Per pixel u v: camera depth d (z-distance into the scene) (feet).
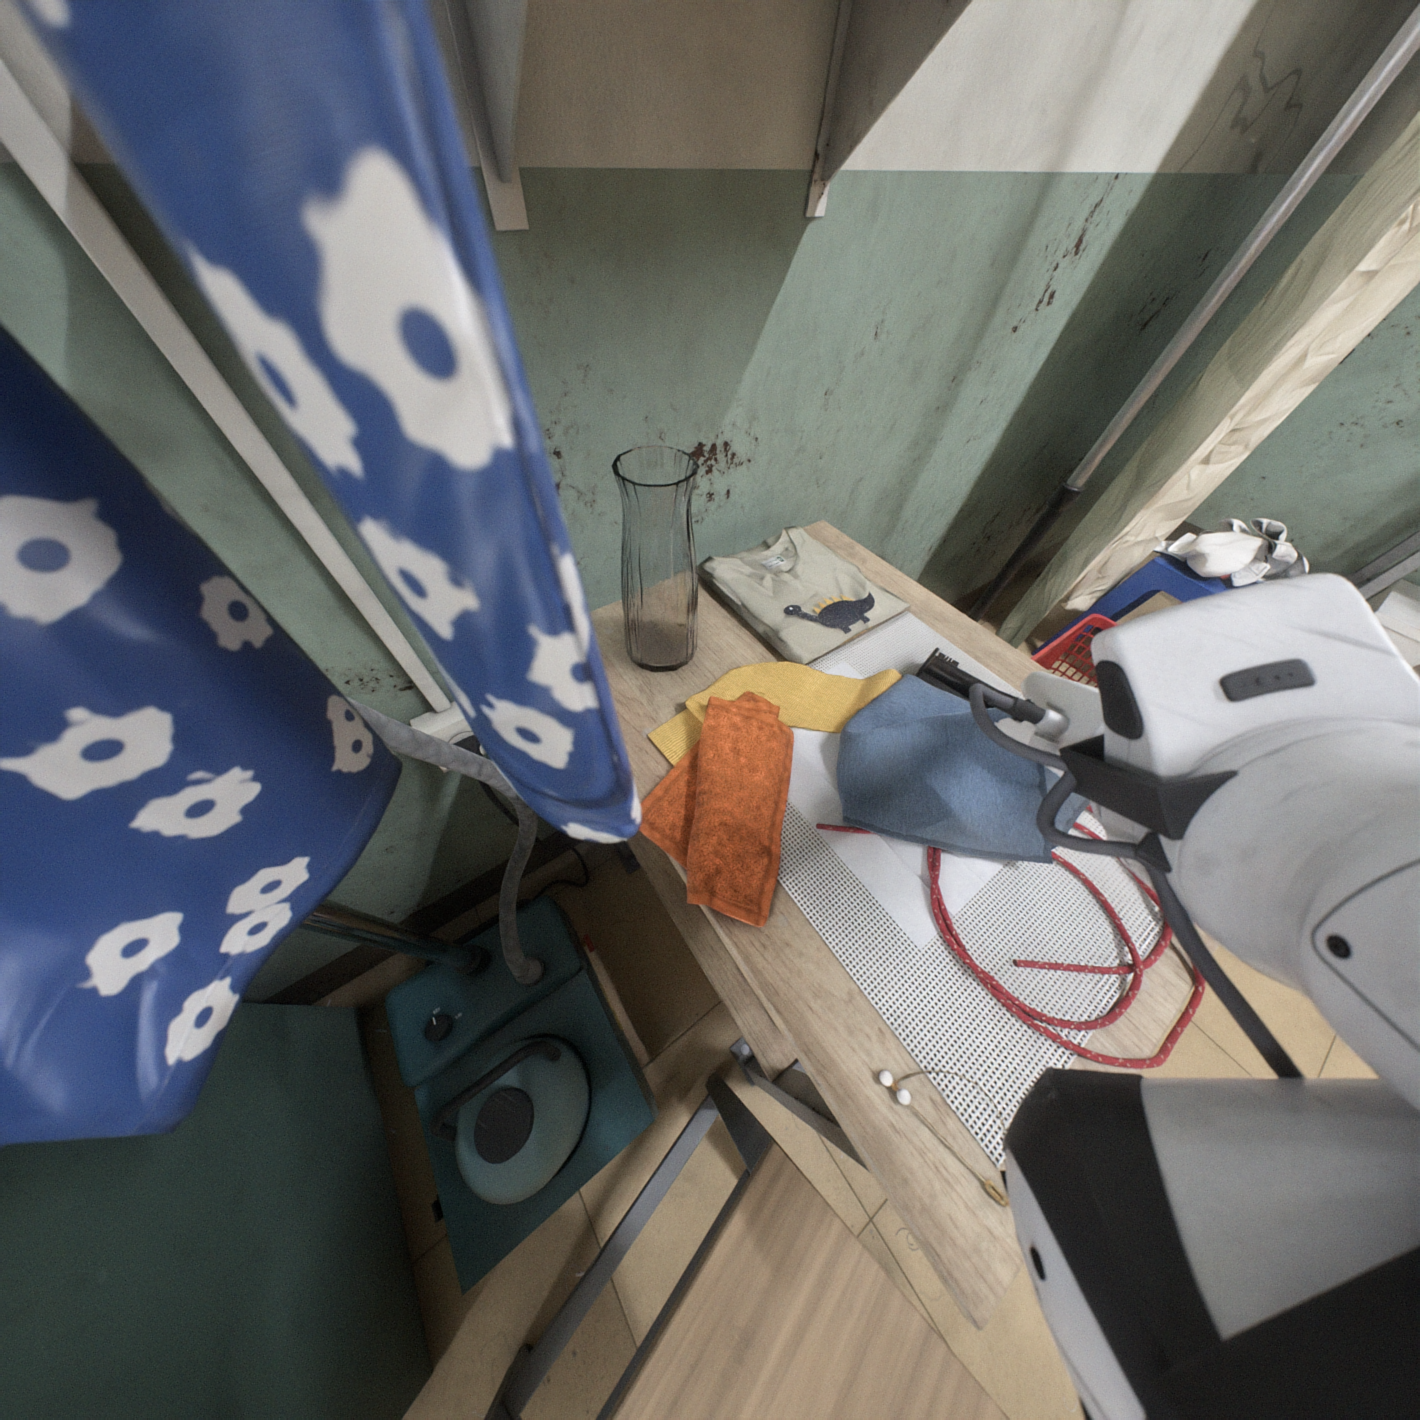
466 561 0.231
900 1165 0.841
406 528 0.227
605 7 0.865
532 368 1.204
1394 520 4.963
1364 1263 0.306
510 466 0.195
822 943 1.064
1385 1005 0.300
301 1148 2.053
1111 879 1.176
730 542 2.155
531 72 0.868
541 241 1.042
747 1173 1.195
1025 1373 2.176
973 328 2.092
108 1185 1.382
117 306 0.787
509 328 0.172
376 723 1.124
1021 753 0.656
